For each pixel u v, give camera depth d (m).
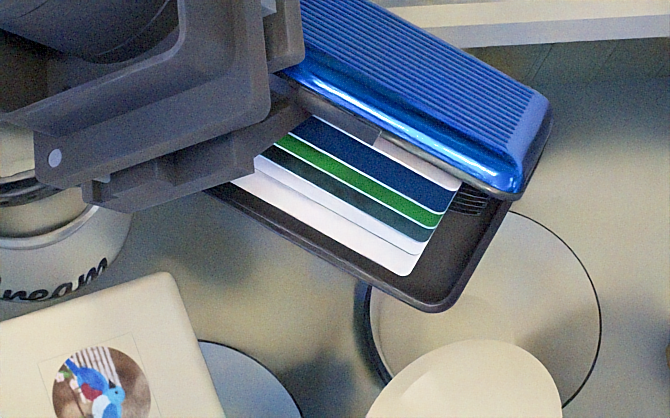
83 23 0.358
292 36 0.377
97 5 0.354
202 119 0.363
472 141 0.419
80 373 0.426
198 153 0.395
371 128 0.417
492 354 0.444
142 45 0.374
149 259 1.109
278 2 0.379
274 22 0.378
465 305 1.098
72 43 0.368
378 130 0.417
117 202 0.405
